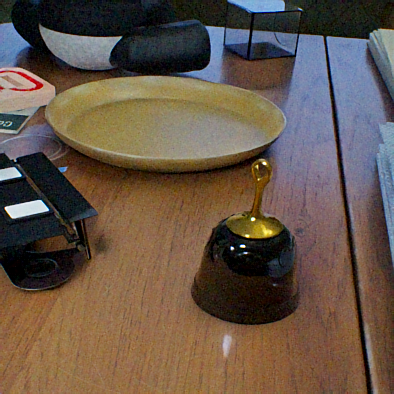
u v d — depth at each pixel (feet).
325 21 9.114
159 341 1.522
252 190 2.177
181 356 1.483
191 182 2.202
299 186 2.219
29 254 1.765
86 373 1.422
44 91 2.656
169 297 1.664
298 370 1.466
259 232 1.547
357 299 1.745
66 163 2.271
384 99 2.995
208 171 2.278
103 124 2.520
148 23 3.119
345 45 3.714
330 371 1.468
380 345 1.552
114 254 1.815
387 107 2.909
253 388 1.411
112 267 1.762
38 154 1.864
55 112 2.488
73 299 1.637
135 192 2.122
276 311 1.594
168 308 1.627
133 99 2.764
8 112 2.593
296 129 2.638
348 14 9.036
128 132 2.468
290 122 2.697
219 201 2.101
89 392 1.376
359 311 1.694
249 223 1.561
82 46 2.939
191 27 2.986
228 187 2.186
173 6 9.225
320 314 1.639
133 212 2.013
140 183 2.176
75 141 2.201
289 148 2.478
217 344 1.524
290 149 2.471
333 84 3.138
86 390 1.380
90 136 2.420
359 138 2.596
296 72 3.254
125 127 2.507
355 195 2.187
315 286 1.739
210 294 1.603
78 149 2.237
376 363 1.499
